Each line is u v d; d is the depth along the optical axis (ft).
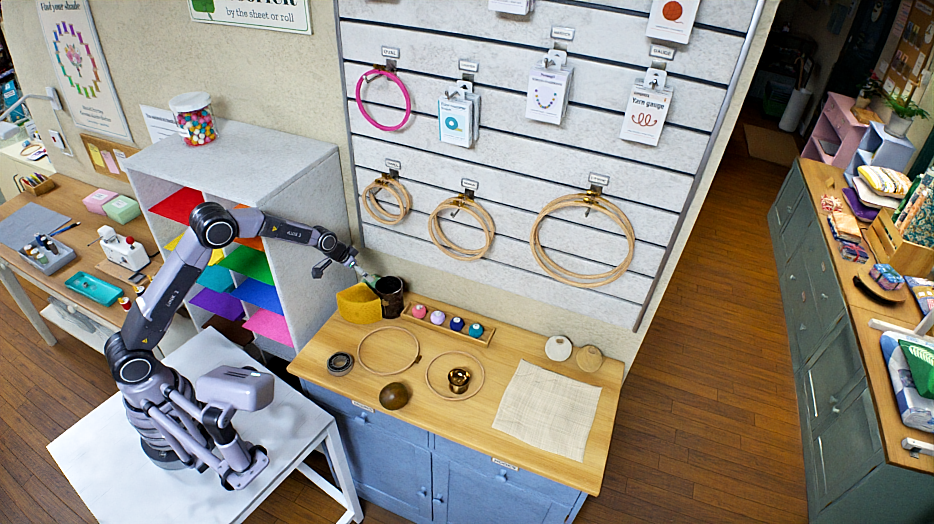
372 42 3.547
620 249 3.829
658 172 3.323
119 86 5.080
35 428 6.183
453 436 3.918
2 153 7.745
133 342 3.021
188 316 7.923
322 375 4.301
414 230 4.584
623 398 7.454
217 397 1.977
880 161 8.876
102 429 3.842
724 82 2.805
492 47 3.234
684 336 8.564
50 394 6.672
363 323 4.797
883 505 5.151
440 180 4.099
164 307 3.080
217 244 3.123
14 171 7.934
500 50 3.226
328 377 4.289
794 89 16.189
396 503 5.620
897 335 5.898
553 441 3.928
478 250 4.249
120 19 4.440
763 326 8.866
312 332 4.873
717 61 2.749
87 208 6.124
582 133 3.366
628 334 4.425
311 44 3.821
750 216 11.958
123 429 3.870
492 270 4.511
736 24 2.586
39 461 5.802
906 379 5.305
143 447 3.620
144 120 5.268
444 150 3.897
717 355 8.245
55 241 5.476
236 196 3.600
